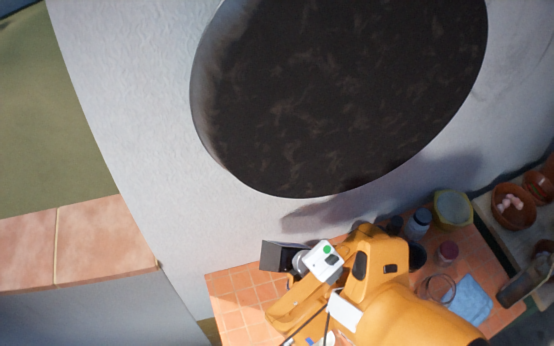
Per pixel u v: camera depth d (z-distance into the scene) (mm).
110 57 388
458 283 794
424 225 853
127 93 432
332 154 527
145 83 432
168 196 598
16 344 918
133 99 442
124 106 444
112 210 819
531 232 902
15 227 756
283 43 350
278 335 732
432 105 521
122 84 420
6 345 910
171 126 495
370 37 378
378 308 302
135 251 739
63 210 809
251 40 335
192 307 994
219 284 828
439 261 832
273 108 416
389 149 574
